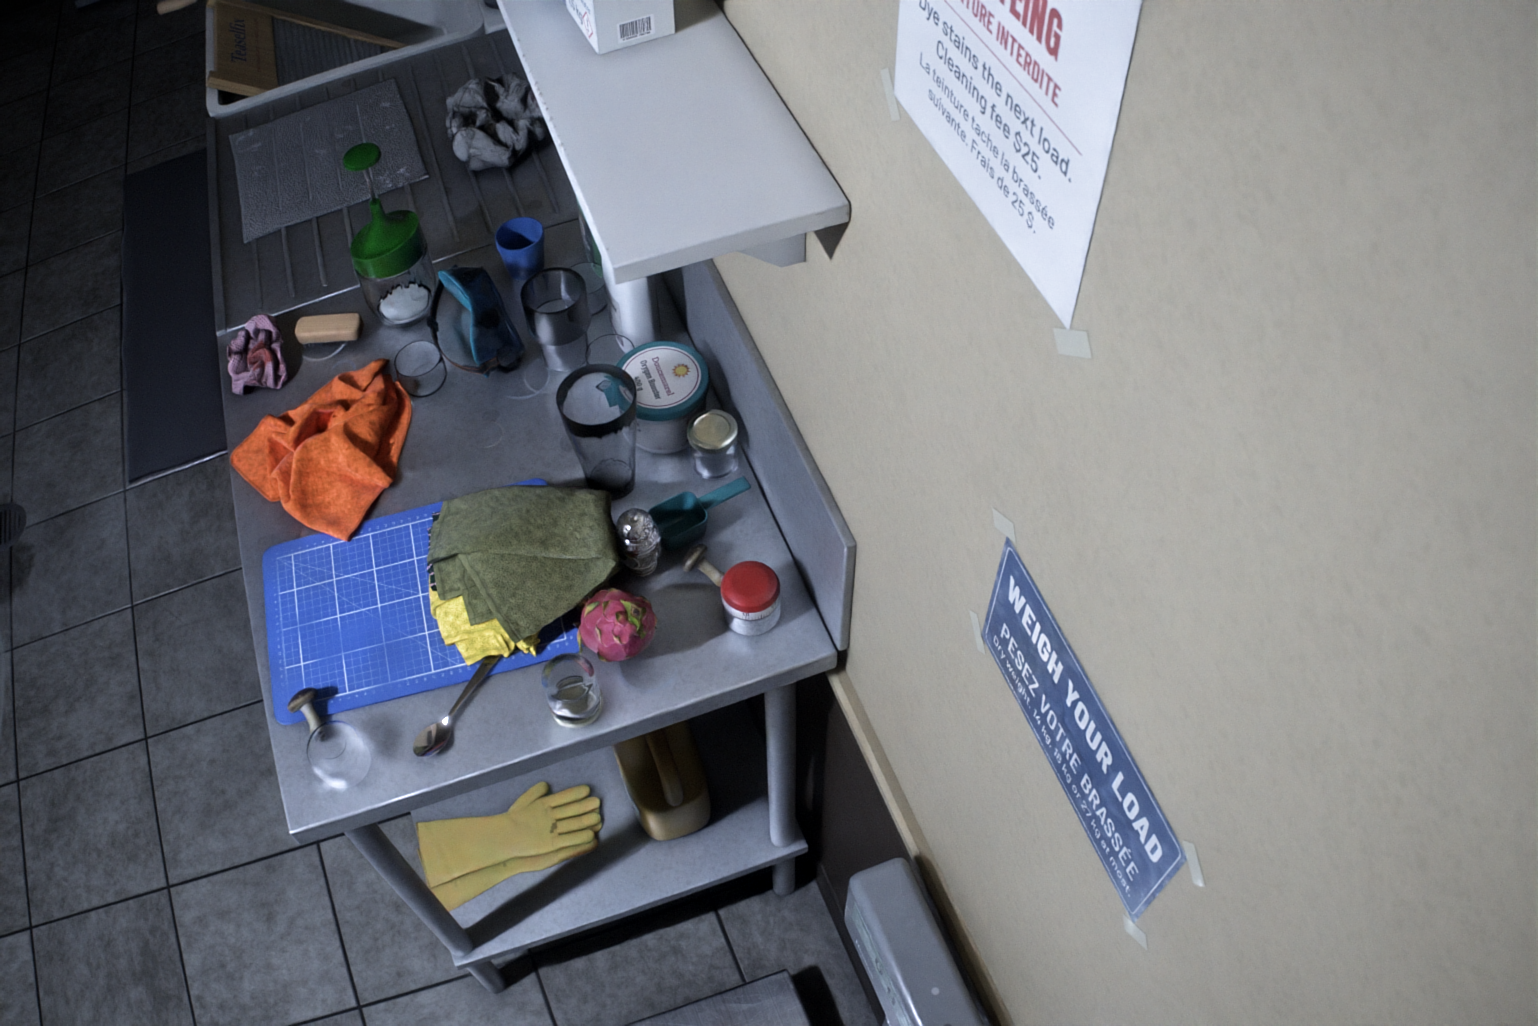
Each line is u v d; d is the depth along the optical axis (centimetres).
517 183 176.1
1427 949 46.7
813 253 101.4
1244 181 45.0
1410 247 37.3
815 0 81.8
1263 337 47.3
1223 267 48.4
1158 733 67.5
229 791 213.0
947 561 93.6
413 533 140.2
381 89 190.3
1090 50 51.9
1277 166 42.7
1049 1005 102.3
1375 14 34.7
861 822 156.5
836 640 132.0
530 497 133.4
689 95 96.0
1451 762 42.7
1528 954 40.1
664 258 86.0
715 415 142.4
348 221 171.6
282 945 196.9
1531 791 38.3
